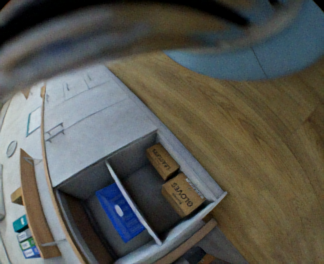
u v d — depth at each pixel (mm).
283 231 377
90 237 664
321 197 183
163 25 56
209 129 594
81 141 769
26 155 973
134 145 832
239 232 747
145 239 872
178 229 668
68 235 464
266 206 459
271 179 396
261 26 61
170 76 617
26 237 491
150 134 862
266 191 437
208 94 491
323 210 166
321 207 178
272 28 58
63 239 751
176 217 984
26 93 1711
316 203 204
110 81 1143
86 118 873
